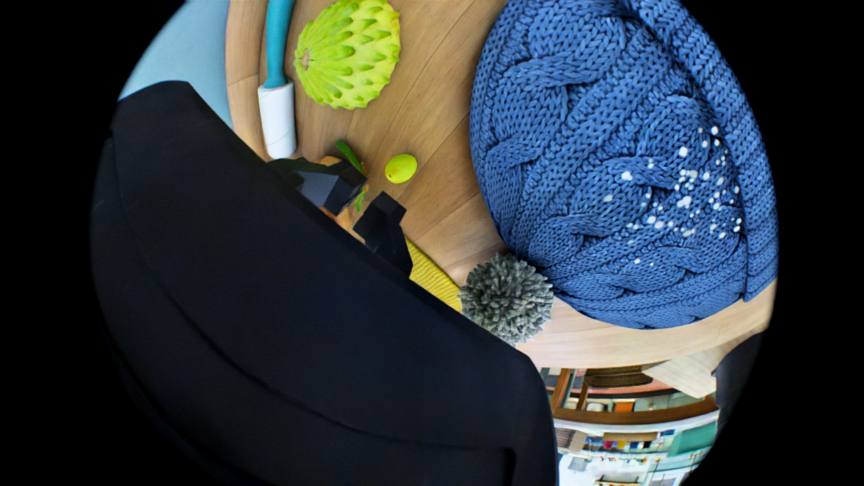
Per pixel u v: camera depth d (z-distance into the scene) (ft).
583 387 3.911
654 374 0.614
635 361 0.413
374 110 0.443
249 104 0.693
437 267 0.712
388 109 0.421
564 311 0.501
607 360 0.498
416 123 0.411
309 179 0.202
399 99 0.389
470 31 0.222
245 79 0.535
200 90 0.357
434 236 0.629
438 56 0.282
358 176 0.264
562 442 2.192
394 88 0.374
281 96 0.487
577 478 3.310
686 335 0.237
